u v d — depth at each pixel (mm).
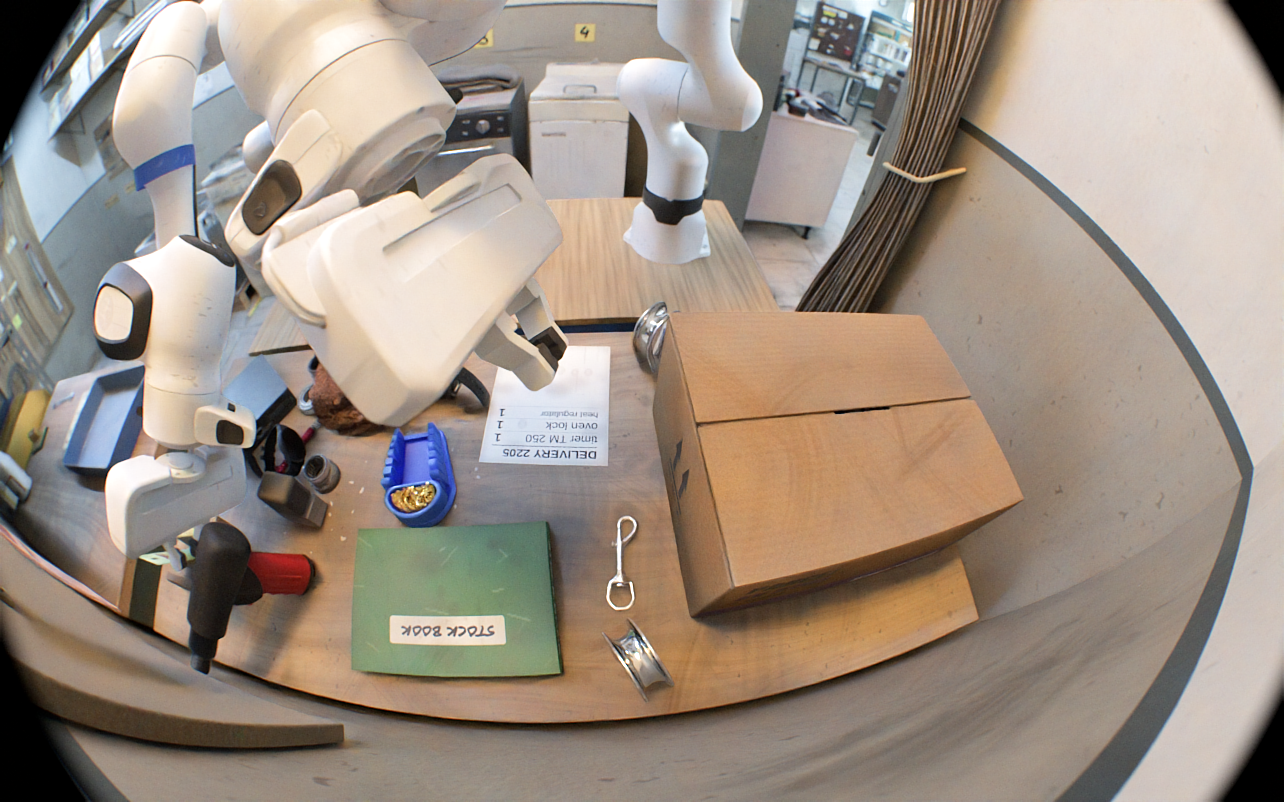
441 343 141
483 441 470
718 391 344
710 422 328
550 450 473
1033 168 327
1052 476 351
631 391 535
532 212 250
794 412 339
